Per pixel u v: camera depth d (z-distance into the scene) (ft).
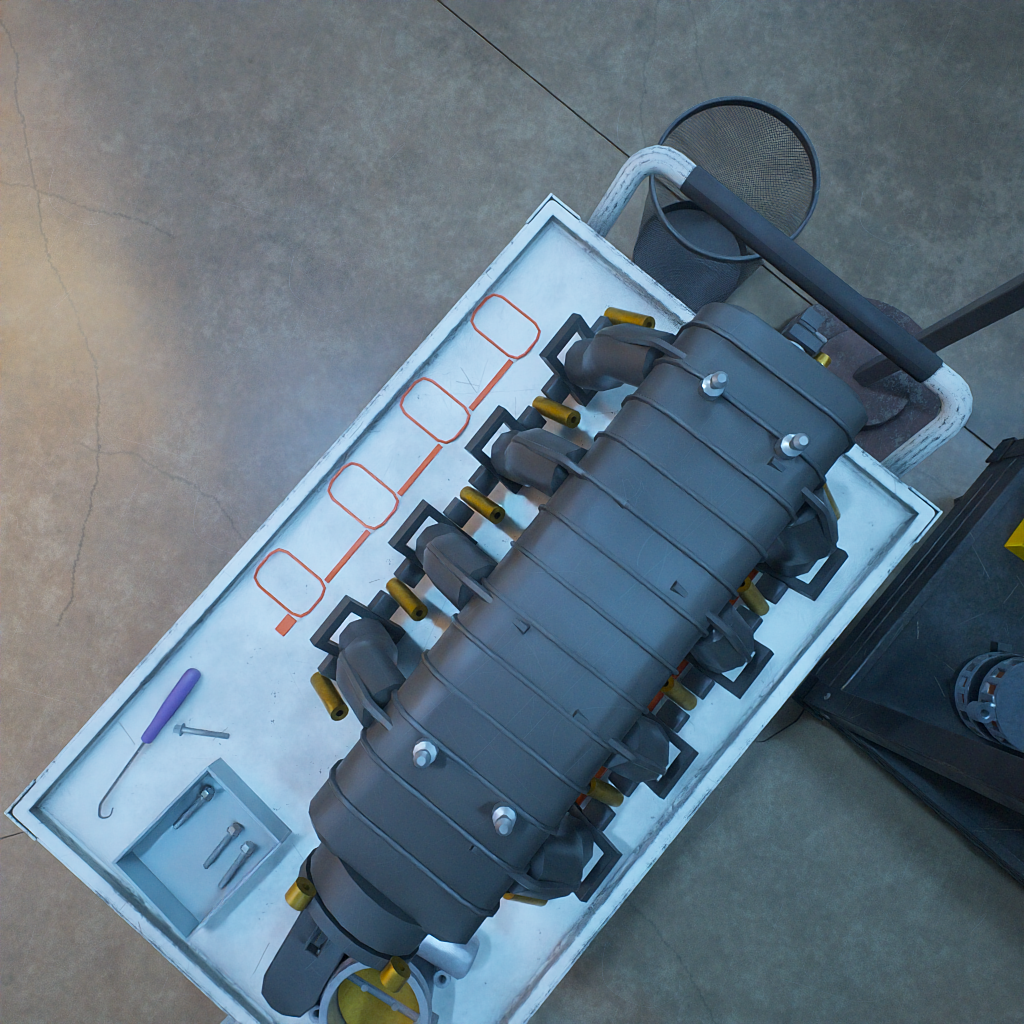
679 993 4.070
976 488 3.664
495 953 2.137
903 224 4.397
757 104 3.475
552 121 4.453
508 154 4.438
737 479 1.575
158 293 4.379
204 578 4.251
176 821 2.143
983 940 4.087
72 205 4.422
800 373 1.592
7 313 4.373
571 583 1.559
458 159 4.437
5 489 4.293
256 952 2.139
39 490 4.292
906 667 3.392
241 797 2.093
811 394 1.589
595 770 1.570
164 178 4.433
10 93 4.475
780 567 2.023
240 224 4.410
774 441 1.581
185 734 2.187
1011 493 3.411
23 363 4.350
